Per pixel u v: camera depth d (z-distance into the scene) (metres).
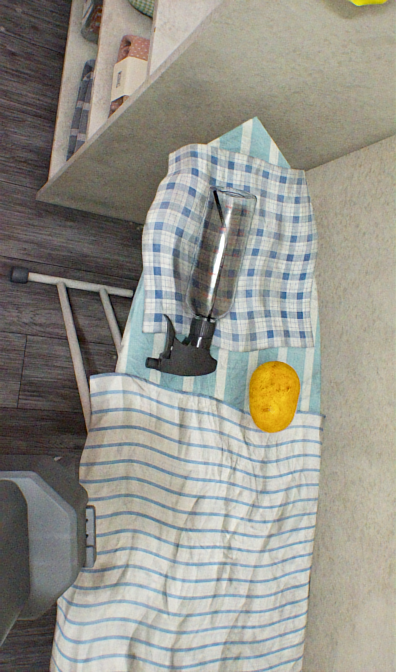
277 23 0.693
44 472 0.219
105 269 1.663
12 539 0.196
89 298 1.640
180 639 0.799
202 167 0.827
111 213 1.635
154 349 0.794
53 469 0.227
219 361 0.838
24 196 1.567
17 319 1.551
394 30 0.682
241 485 0.848
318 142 1.015
